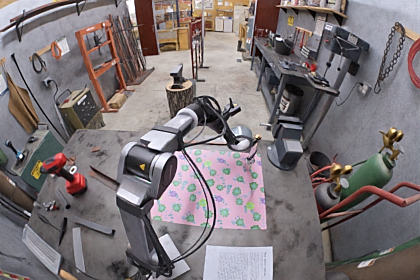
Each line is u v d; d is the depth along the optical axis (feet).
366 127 2.841
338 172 2.017
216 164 2.260
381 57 1.863
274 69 5.672
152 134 0.898
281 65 5.094
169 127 0.971
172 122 1.070
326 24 2.435
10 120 2.202
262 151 2.438
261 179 2.103
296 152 1.940
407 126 1.465
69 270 1.033
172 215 1.755
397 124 1.763
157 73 11.090
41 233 1.215
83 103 5.169
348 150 3.597
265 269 1.336
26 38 1.770
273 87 7.709
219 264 1.397
